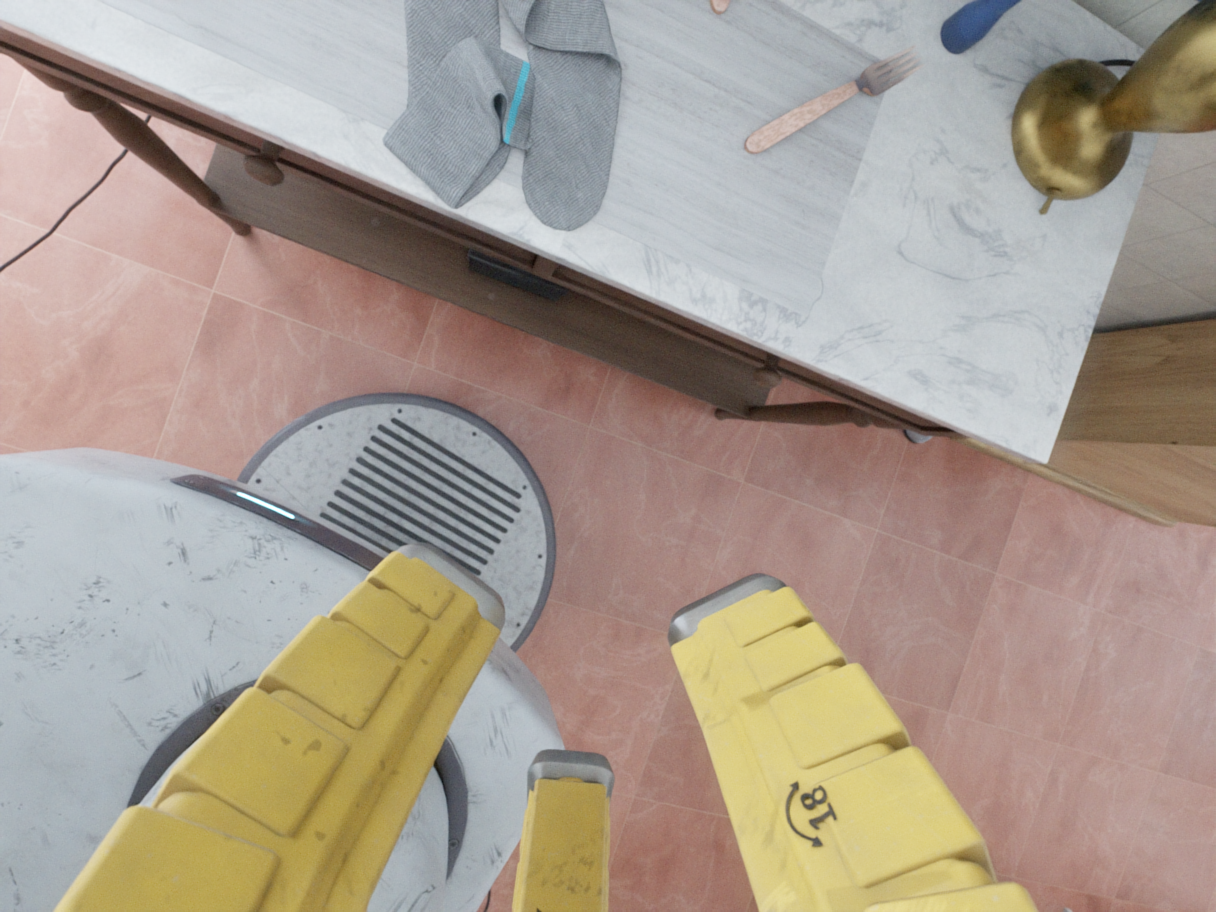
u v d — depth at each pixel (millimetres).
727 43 555
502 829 315
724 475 1450
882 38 589
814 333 595
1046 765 1731
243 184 1025
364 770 68
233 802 58
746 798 73
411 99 495
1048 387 661
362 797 66
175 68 461
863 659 1572
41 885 269
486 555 1089
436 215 611
